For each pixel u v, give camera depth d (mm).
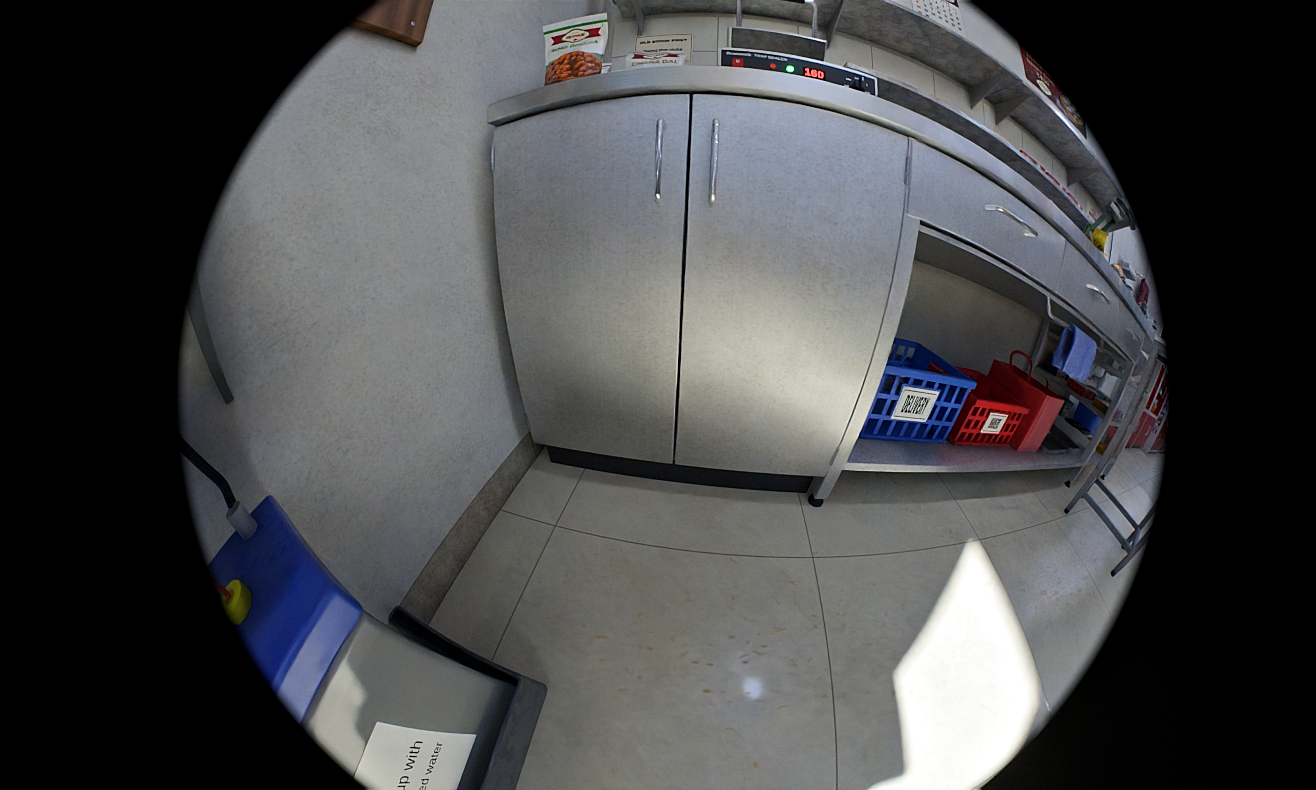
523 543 548
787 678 324
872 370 473
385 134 172
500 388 609
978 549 458
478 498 539
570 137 339
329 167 119
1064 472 594
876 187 315
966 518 557
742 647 385
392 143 191
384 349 296
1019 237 258
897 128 247
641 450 642
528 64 350
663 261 436
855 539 571
